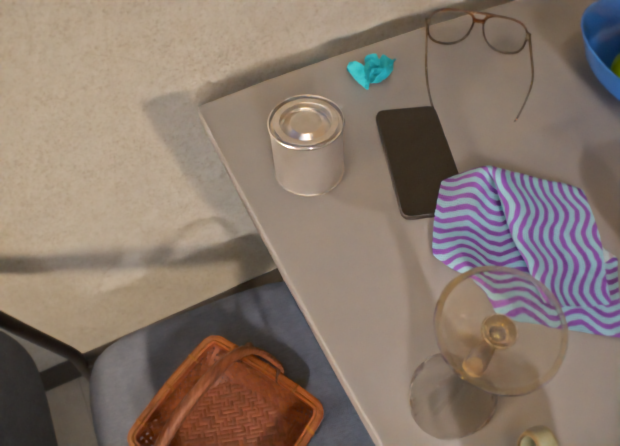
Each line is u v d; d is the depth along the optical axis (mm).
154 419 671
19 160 684
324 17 751
